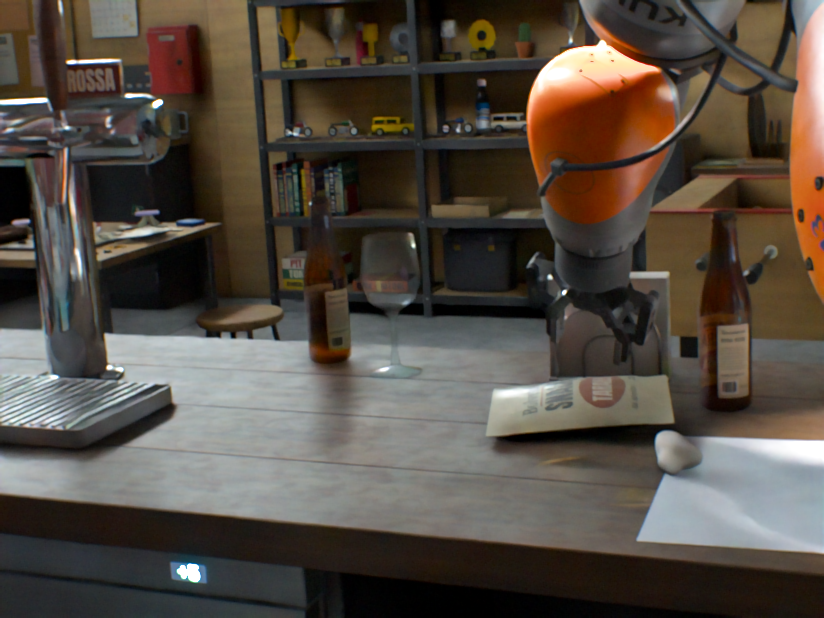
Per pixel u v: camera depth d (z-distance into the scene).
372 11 6.903
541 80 1.165
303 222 6.922
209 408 1.652
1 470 1.459
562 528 1.203
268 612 1.325
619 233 1.248
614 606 1.656
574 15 6.324
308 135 6.944
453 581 1.205
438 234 7.027
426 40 6.826
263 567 1.316
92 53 7.591
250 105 7.283
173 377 1.812
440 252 7.044
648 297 1.340
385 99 6.979
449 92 6.838
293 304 7.296
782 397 1.560
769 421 1.474
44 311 1.783
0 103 1.764
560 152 1.172
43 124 1.715
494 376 1.723
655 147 1.124
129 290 7.322
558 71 1.156
